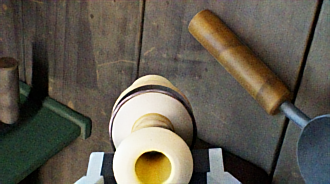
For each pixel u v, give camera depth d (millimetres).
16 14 629
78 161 687
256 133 515
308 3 431
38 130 621
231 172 508
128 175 207
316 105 467
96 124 636
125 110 252
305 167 447
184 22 505
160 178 215
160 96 252
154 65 548
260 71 443
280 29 455
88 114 636
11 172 570
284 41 457
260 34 467
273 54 469
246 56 449
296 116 435
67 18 586
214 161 226
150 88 254
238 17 472
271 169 526
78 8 571
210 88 522
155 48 538
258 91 441
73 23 585
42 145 604
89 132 642
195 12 494
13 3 624
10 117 584
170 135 207
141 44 546
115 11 545
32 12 613
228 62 454
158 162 230
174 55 528
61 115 644
